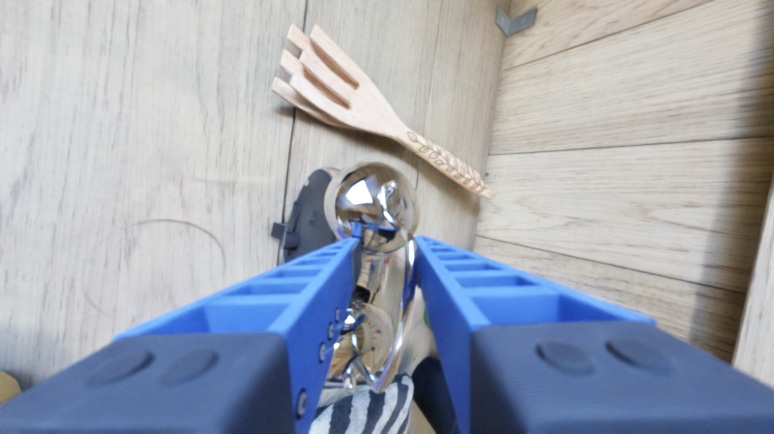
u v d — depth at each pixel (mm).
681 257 234
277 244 207
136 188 151
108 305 149
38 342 135
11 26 118
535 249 333
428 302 63
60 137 131
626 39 275
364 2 228
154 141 153
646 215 254
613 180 276
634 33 271
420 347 346
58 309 137
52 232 133
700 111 231
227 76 172
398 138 252
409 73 272
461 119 339
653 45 258
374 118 233
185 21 155
